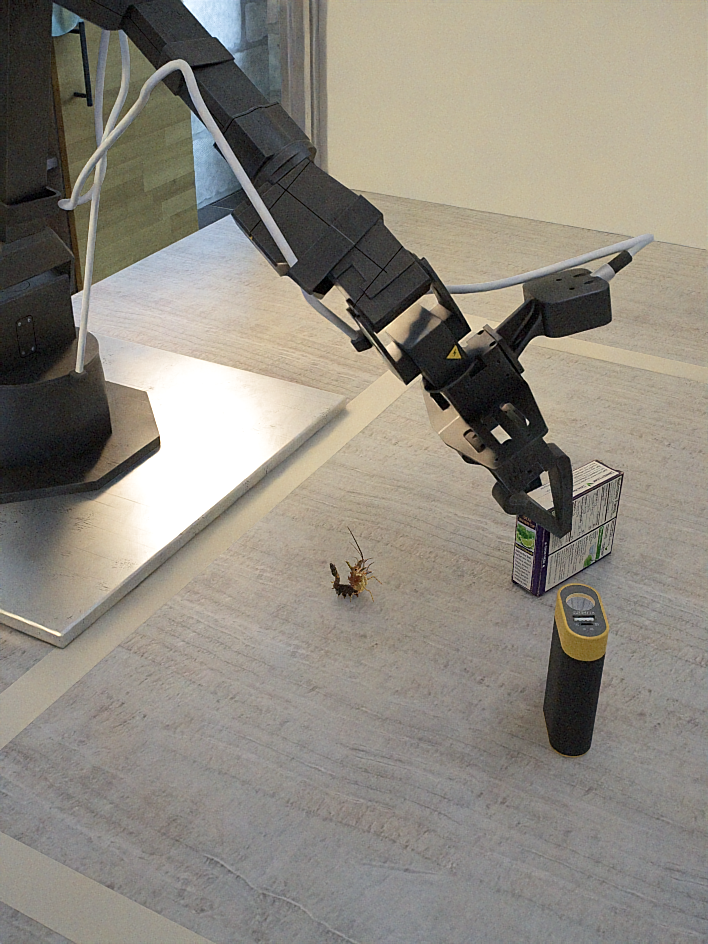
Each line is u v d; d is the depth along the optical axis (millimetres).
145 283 1331
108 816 644
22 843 627
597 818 642
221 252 1417
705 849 622
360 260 686
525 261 1390
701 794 657
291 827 638
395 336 735
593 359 1154
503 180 1517
